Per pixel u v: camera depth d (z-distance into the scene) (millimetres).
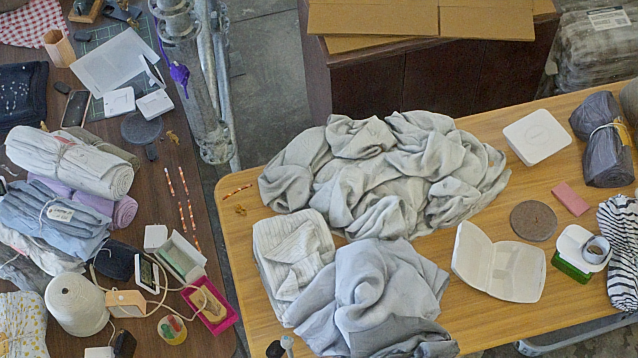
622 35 2627
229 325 2183
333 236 2258
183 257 2282
